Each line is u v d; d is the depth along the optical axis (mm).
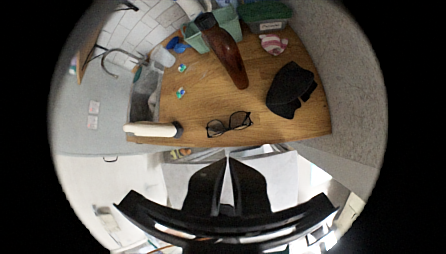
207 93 329
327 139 187
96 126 360
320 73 182
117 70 516
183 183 305
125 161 962
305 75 155
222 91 309
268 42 224
